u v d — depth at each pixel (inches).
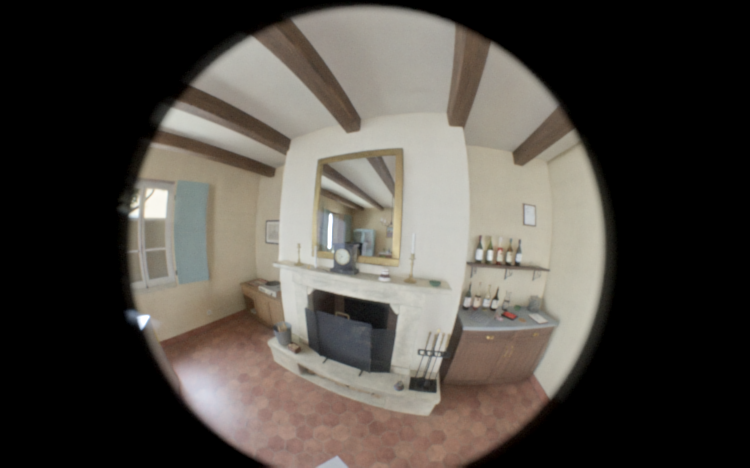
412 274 42.24
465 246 40.68
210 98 19.50
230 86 20.02
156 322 28.45
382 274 43.40
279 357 55.34
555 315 32.94
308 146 55.95
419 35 12.74
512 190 49.05
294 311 64.50
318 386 48.61
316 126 51.56
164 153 28.40
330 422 32.40
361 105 40.15
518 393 29.07
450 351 51.01
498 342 39.37
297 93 31.85
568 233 31.14
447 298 43.28
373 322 72.04
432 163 41.76
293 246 61.16
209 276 66.94
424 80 26.37
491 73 16.20
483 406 31.18
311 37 13.52
